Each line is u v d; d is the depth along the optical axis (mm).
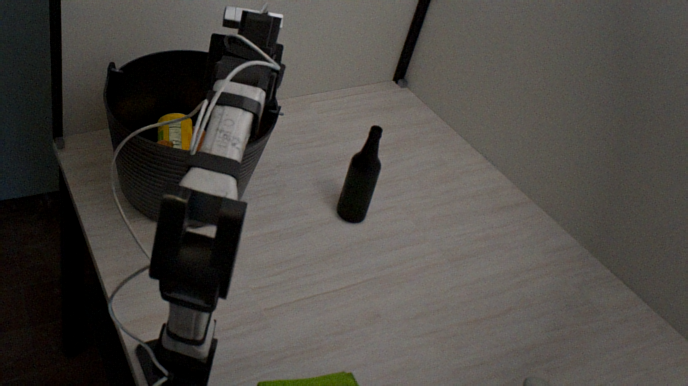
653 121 1152
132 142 1173
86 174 1394
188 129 1402
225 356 1067
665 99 1128
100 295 1778
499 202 1406
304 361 1069
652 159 1163
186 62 1405
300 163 1467
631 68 1175
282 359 1069
